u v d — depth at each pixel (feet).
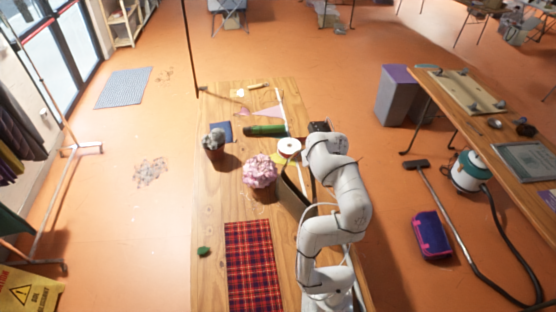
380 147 8.927
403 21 17.309
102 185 7.734
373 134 9.350
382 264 6.261
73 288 5.657
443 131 9.558
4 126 4.481
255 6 18.217
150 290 5.773
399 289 5.830
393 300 5.667
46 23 8.202
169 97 10.712
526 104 11.078
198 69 12.174
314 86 11.271
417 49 14.276
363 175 8.122
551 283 5.738
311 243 2.360
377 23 16.666
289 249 3.916
